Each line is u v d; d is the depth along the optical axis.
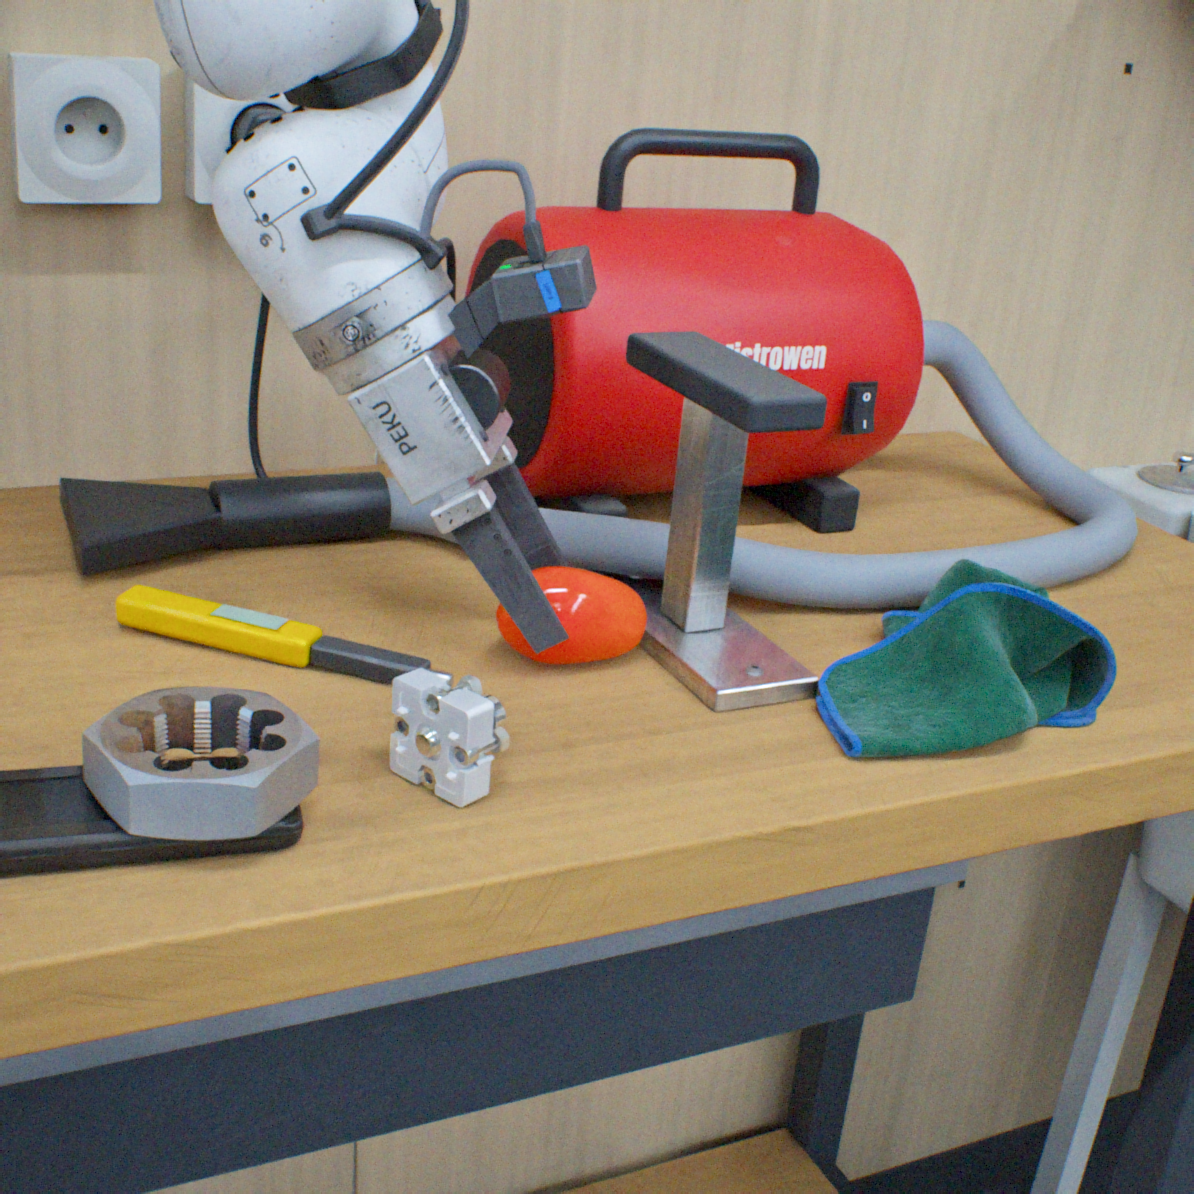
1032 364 1.281
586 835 0.633
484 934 0.606
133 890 0.568
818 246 0.946
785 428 0.718
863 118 1.119
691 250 0.905
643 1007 0.745
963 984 1.559
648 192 1.067
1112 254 1.273
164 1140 0.651
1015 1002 1.609
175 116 0.911
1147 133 1.240
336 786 0.651
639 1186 1.379
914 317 0.970
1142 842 1.361
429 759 0.649
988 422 1.096
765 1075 1.479
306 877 0.586
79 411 0.954
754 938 0.760
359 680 0.746
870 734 0.716
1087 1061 1.454
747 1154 1.429
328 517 0.889
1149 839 1.346
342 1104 0.686
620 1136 1.423
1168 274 1.309
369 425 0.709
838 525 1.002
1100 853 1.575
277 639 0.745
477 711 0.628
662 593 0.822
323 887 0.581
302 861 0.596
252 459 0.962
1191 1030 0.990
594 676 0.773
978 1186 1.705
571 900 0.619
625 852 0.624
